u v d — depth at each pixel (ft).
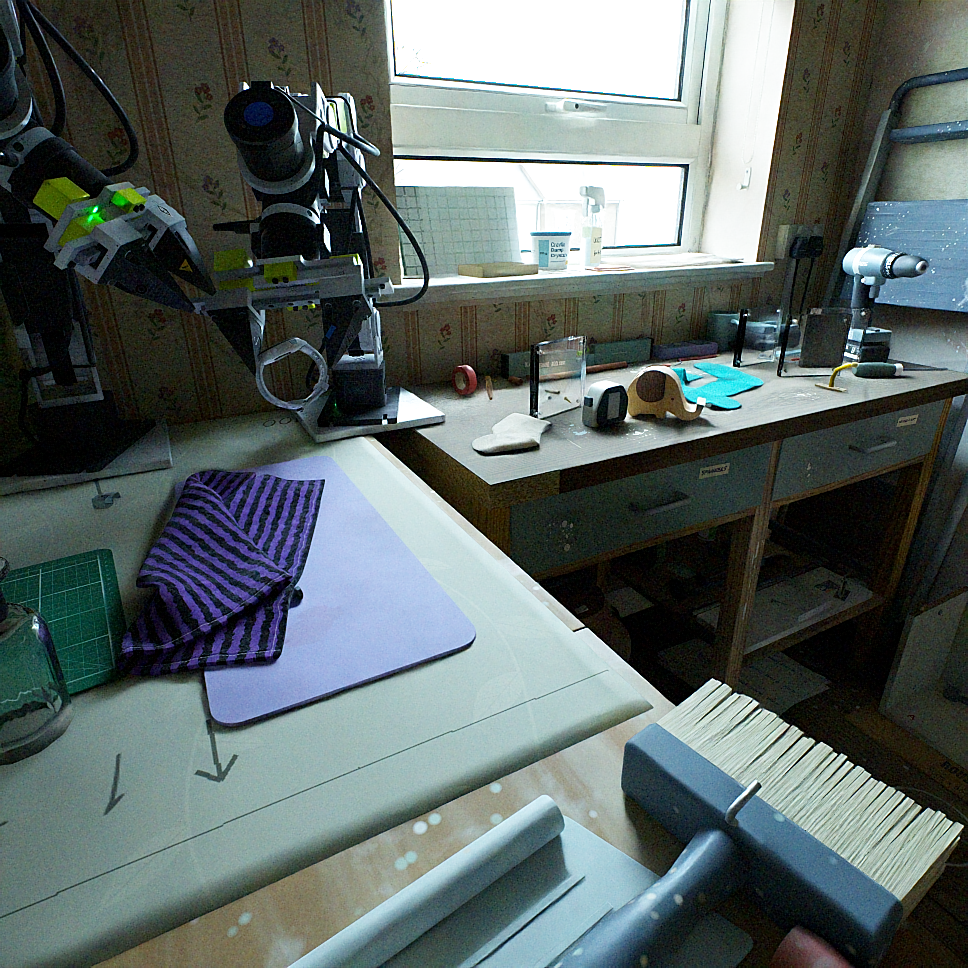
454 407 3.715
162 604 1.664
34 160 1.545
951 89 4.790
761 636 4.478
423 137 4.351
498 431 3.252
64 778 1.270
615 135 5.045
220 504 2.200
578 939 0.966
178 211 3.270
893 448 4.246
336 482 2.650
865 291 4.568
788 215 5.353
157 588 1.846
